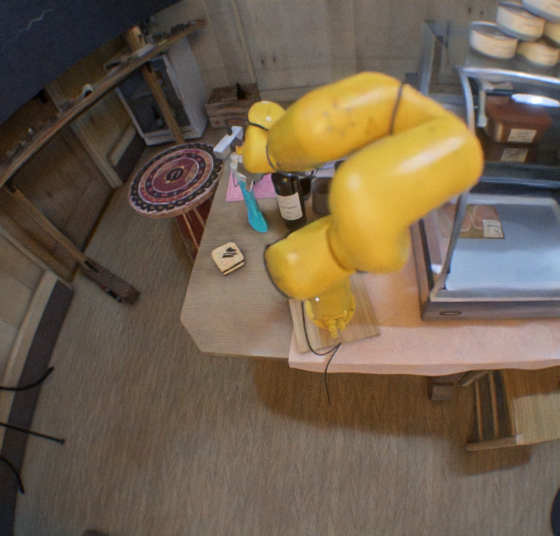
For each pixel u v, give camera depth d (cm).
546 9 30.4
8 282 147.8
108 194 243.7
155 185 141.3
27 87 111.5
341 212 27.2
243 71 251.8
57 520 118.9
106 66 200.6
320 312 75.3
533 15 33.8
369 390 136.5
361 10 195.0
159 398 150.3
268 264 52.7
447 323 75.2
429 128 27.8
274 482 122.1
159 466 131.9
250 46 231.3
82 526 117.2
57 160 188.7
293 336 81.1
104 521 118.6
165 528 115.6
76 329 181.1
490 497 100.2
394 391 134.0
